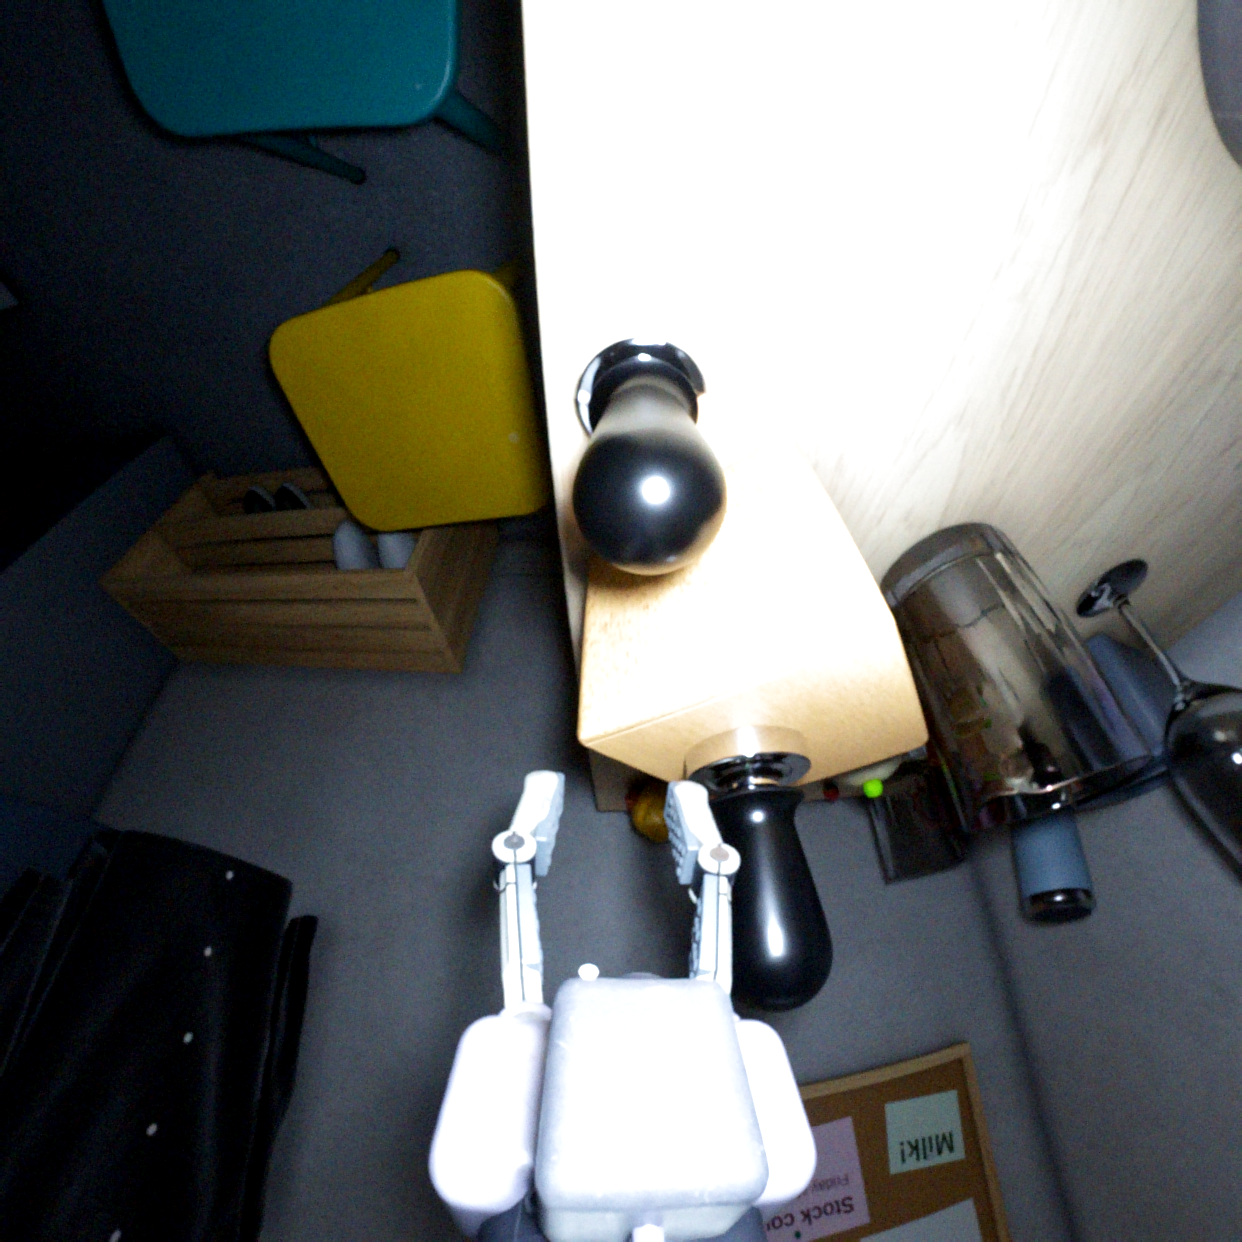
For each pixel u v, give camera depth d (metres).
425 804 0.715
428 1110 0.407
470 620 0.931
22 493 0.621
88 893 0.231
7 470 0.729
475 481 0.506
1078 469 0.182
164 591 0.639
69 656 0.567
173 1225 0.180
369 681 0.872
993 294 0.123
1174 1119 0.229
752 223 0.114
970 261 0.115
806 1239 0.310
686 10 0.068
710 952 0.080
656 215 0.113
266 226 0.515
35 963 0.165
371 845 0.655
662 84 0.083
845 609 0.118
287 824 0.654
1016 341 0.136
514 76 0.413
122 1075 0.198
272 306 0.626
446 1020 0.494
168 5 0.125
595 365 0.144
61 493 0.609
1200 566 0.240
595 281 0.130
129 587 0.621
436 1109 0.409
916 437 0.176
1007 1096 0.404
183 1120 0.231
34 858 0.291
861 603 0.116
